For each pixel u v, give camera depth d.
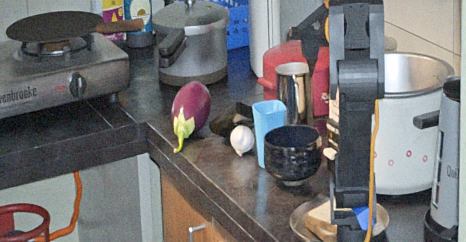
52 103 2.660
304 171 2.204
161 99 2.758
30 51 2.803
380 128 2.113
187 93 2.506
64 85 2.664
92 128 2.606
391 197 2.181
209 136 2.521
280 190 2.240
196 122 2.497
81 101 2.777
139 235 2.752
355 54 1.699
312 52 2.013
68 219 3.271
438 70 2.253
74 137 2.562
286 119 2.451
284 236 2.058
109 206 2.956
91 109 2.722
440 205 1.971
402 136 2.110
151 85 2.856
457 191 1.939
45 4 3.114
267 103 2.357
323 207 2.080
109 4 3.059
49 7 3.120
